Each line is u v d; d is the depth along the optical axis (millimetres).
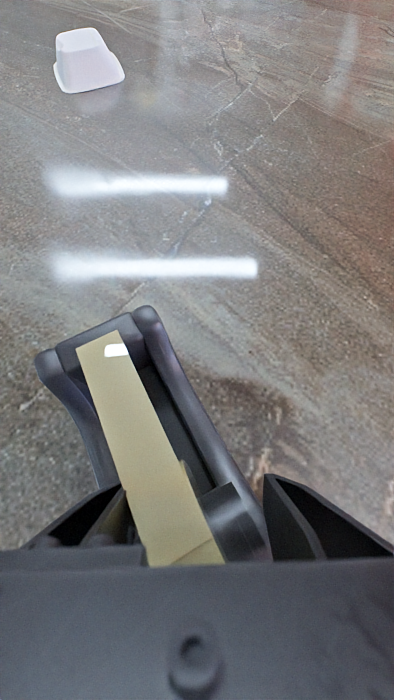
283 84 285
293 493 89
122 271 202
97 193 231
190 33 325
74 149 252
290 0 352
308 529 62
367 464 152
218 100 276
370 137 253
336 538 78
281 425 160
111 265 204
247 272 200
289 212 221
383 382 169
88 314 189
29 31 331
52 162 246
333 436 158
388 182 231
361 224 215
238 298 192
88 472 152
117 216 221
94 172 240
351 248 207
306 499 85
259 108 271
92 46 271
